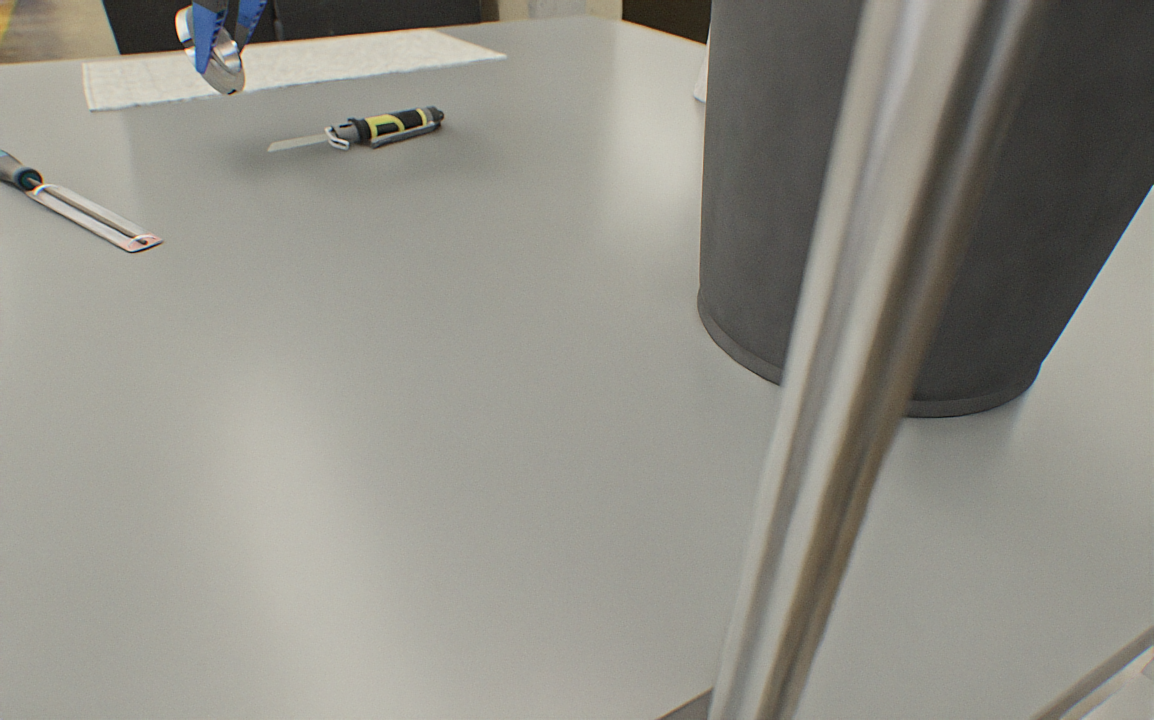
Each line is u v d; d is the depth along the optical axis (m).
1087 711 1.089
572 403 0.463
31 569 0.351
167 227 0.678
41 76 1.140
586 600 0.339
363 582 0.346
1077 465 0.419
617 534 0.373
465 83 1.129
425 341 0.520
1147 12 0.306
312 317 0.546
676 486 0.402
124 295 0.572
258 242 0.653
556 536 0.371
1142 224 0.703
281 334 0.527
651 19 4.433
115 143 0.878
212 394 0.467
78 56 4.610
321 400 0.463
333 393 0.469
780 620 0.194
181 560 0.356
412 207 0.722
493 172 0.805
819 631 0.207
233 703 0.296
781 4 0.363
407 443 0.429
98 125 0.936
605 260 0.629
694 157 0.852
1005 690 0.304
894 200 0.127
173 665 0.309
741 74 0.405
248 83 1.105
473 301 0.568
